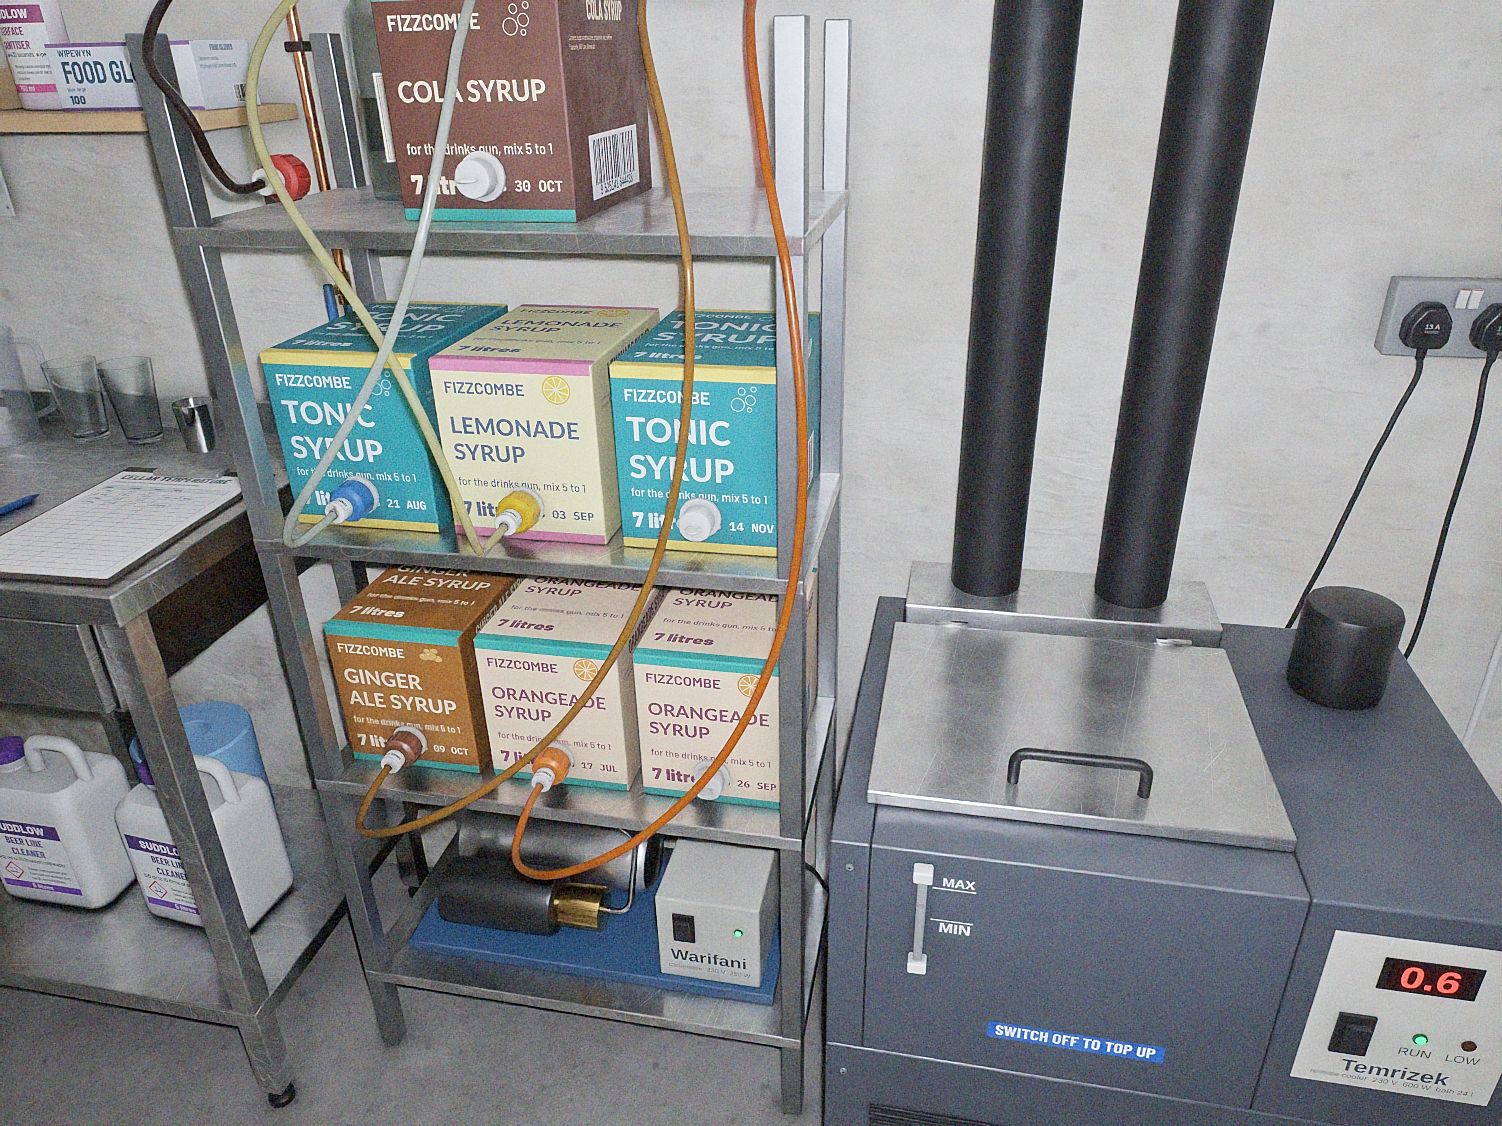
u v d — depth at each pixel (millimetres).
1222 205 1108
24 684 1225
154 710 1236
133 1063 1635
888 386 1402
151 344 1608
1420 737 1122
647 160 1262
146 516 1311
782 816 1283
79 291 1598
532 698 1344
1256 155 1199
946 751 1090
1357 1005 955
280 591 1287
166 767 1273
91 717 2012
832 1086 1154
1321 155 1179
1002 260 1174
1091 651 1260
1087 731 1116
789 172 946
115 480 1424
